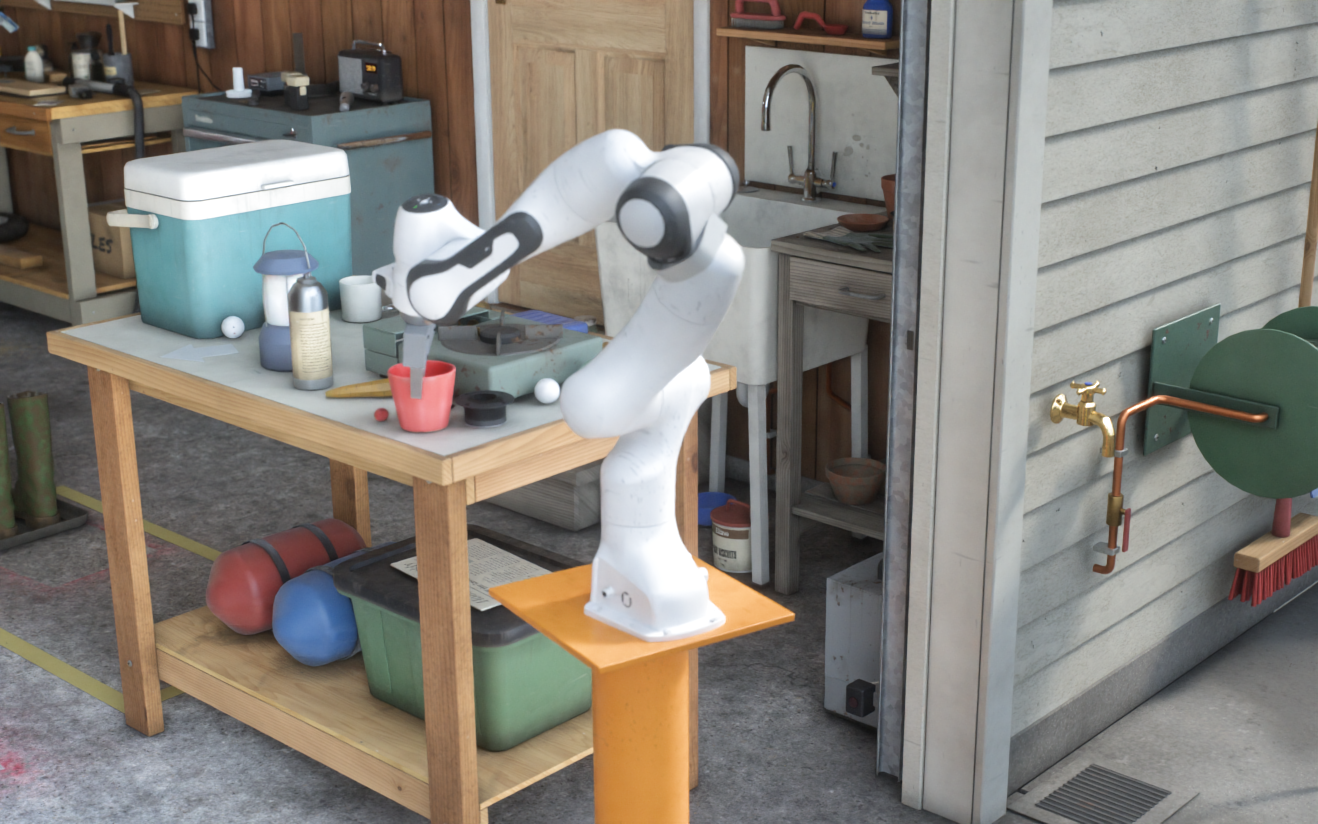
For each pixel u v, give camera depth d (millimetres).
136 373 3336
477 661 3187
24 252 6879
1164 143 3445
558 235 2528
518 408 3044
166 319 3525
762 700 3892
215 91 6506
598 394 2550
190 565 4627
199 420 5784
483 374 3008
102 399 3542
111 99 6328
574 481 4761
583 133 5316
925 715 3394
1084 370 3384
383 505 5040
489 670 3179
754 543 4447
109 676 4014
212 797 3505
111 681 3990
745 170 4923
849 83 4624
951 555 3268
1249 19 3602
